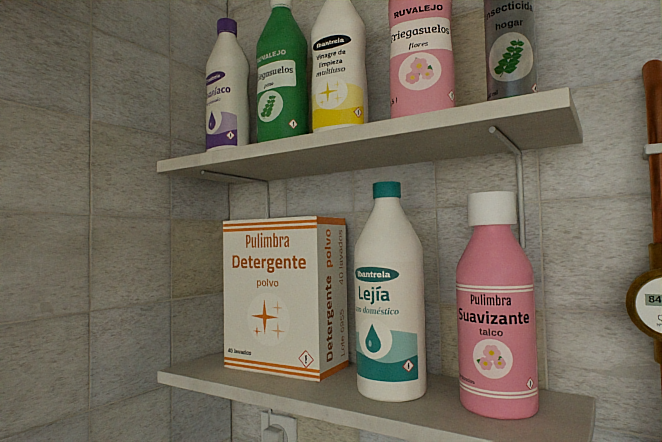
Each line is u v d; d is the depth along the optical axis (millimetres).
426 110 595
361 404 576
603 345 584
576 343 601
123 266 743
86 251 692
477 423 509
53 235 653
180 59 860
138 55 784
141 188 778
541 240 628
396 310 579
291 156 653
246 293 745
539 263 628
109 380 714
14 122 616
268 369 719
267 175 827
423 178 722
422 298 605
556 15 625
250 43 933
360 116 659
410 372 580
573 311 604
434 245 710
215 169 750
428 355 710
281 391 633
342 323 742
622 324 574
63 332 659
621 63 583
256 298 735
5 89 608
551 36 628
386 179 757
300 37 744
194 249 869
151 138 799
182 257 845
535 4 640
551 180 622
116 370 725
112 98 739
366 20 787
